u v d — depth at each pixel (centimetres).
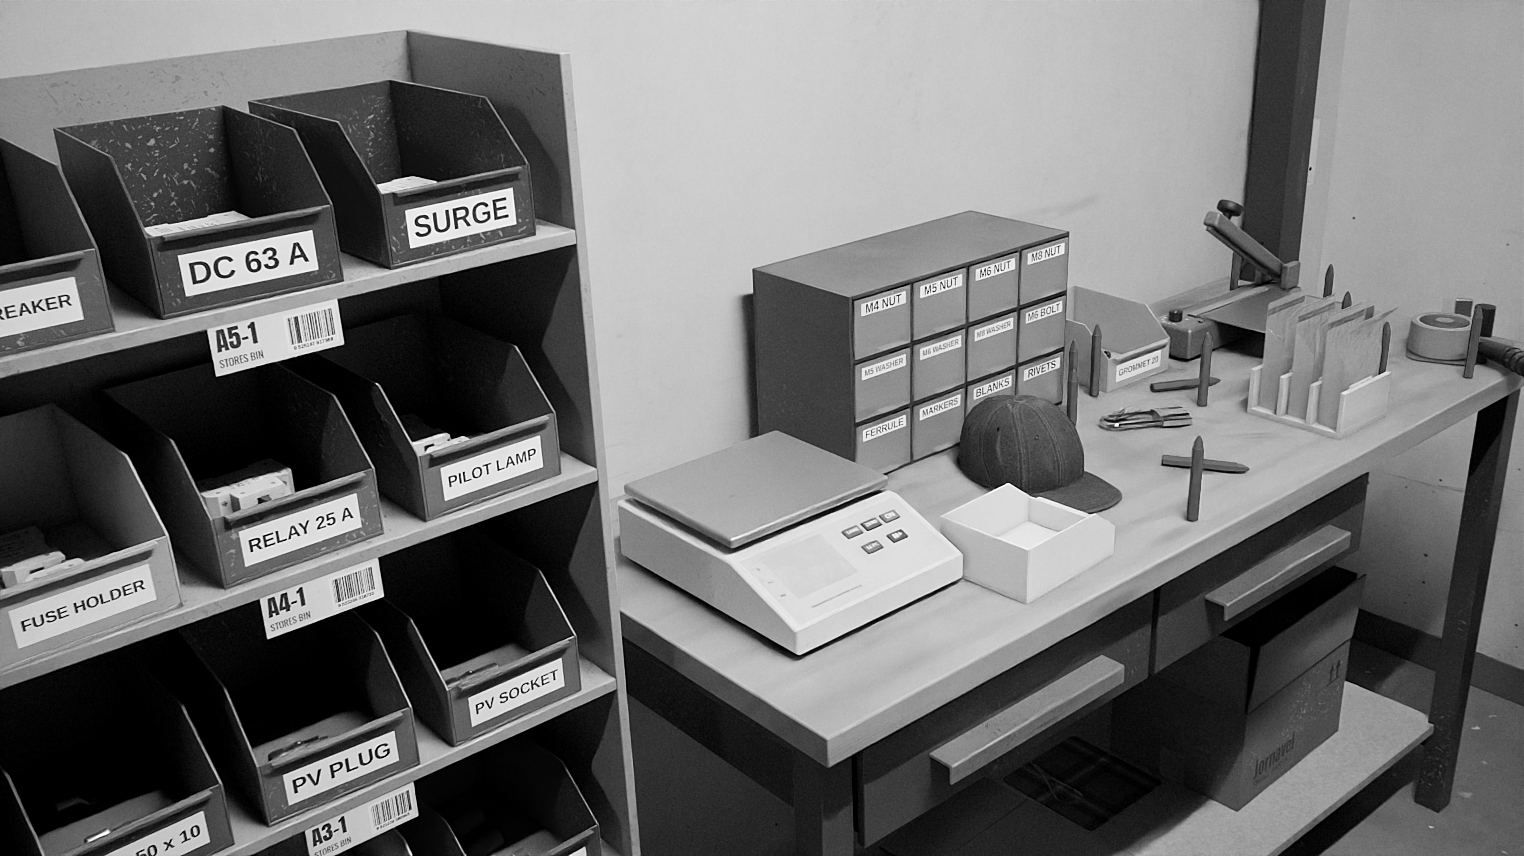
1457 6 272.7
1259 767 245.5
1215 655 237.7
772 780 166.9
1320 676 252.8
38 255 124.3
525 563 153.6
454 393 156.1
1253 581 192.9
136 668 137.9
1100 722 270.1
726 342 207.2
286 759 131.2
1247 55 270.7
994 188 235.2
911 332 196.3
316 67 145.3
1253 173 277.0
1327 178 301.2
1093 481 194.2
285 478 136.6
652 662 181.0
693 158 194.6
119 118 134.7
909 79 216.3
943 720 160.0
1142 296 270.0
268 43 154.3
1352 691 276.4
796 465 179.0
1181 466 199.4
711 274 202.0
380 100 145.7
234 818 134.3
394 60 150.4
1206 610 191.2
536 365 148.7
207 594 123.3
